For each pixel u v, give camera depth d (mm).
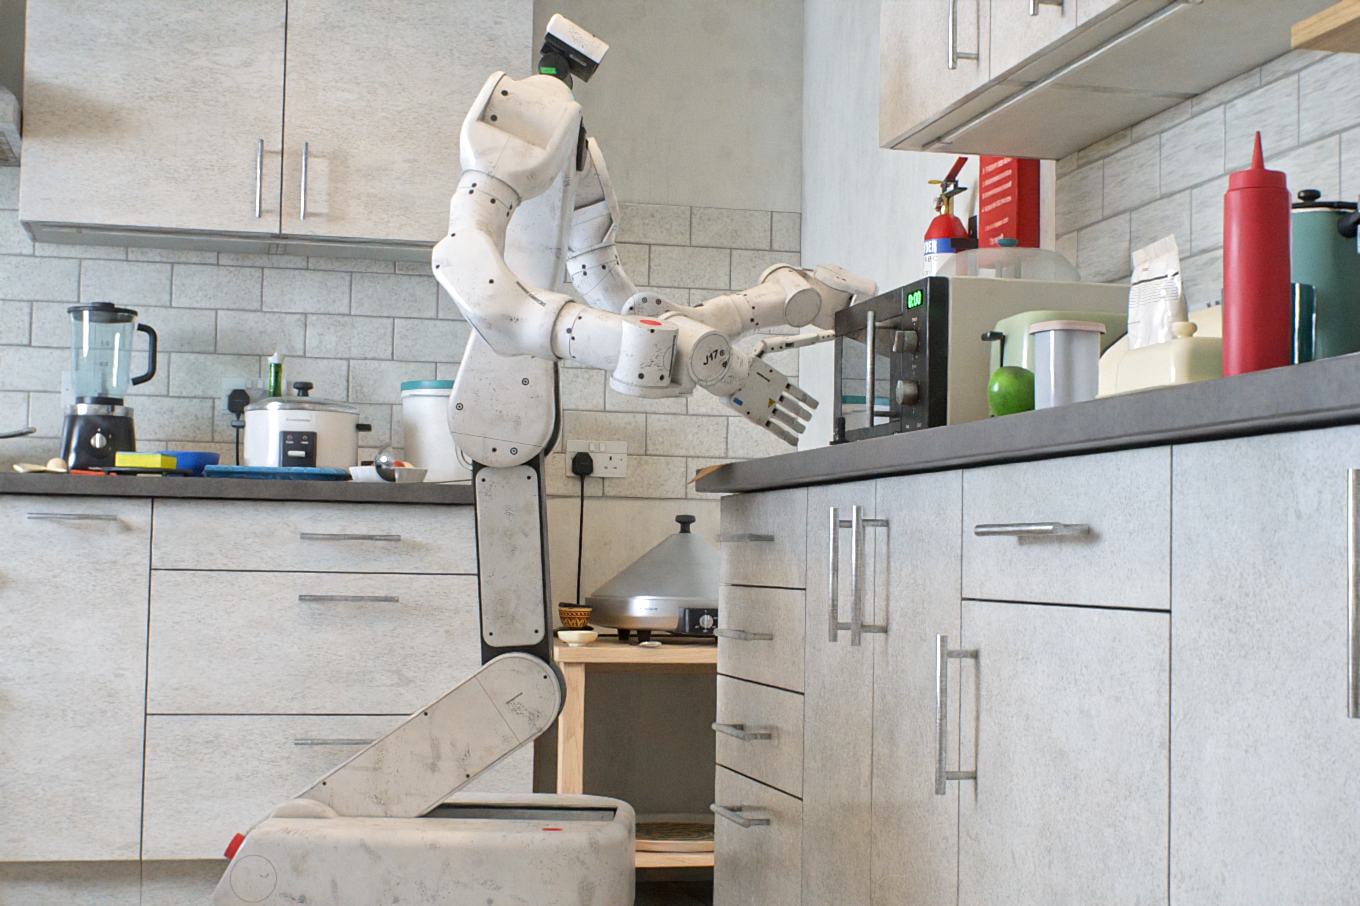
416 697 4158
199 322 4656
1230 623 1624
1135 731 1785
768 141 4991
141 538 4051
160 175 4339
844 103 4672
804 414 2896
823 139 4829
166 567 4059
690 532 4561
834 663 2657
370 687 4138
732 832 3148
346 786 2987
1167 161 3037
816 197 4871
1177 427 1638
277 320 4697
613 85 4910
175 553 4064
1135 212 3139
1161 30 2606
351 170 4431
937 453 2183
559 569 4823
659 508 4885
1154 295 2090
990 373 2798
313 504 4130
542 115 2863
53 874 4045
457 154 4485
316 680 4114
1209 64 2776
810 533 2783
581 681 4179
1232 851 1610
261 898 2819
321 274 4724
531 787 4202
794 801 2820
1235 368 1625
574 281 3358
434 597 4176
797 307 3459
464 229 2763
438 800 2993
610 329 2664
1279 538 1553
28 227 4369
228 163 4372
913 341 2903
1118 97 2980
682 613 4313
